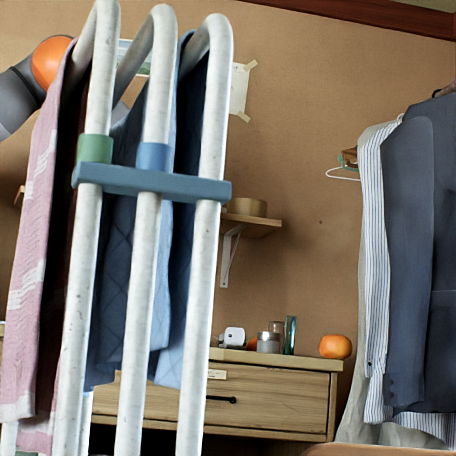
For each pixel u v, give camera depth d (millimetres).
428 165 2298
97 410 2336
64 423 827
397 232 2247
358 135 3172
